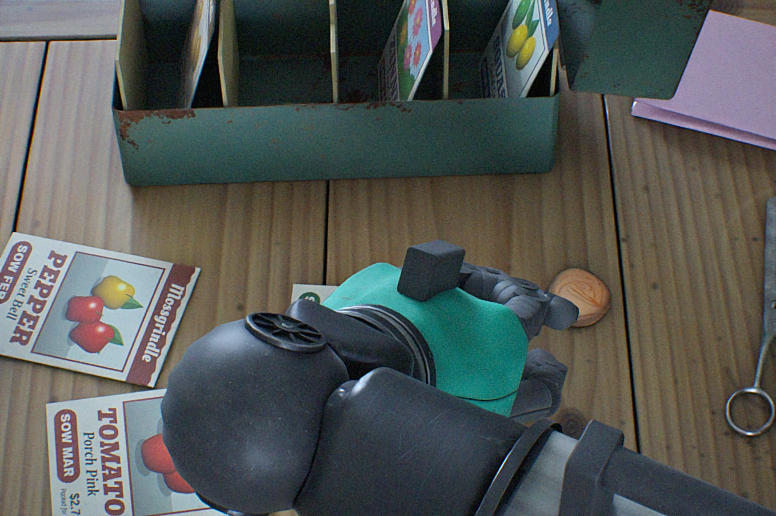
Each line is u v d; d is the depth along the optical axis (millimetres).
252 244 1008
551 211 1021
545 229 1013
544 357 875
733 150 1049
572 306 843
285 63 1096
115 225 1018
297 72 1091
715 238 1007
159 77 1090
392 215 1021
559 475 609
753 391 937
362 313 720
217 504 654
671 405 937
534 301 822
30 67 1099
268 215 1022
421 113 994
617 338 964
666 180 1035
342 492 618
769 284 983
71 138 1061
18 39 1117
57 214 1024
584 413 934
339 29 1083
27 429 931
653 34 947
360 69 1092
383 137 1008
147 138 1002
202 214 1023
